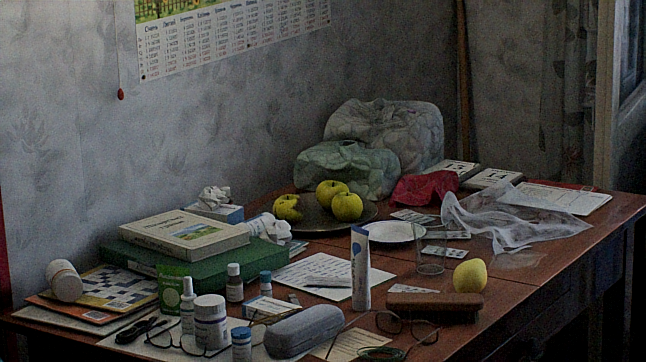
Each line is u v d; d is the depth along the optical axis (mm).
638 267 3585
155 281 2475
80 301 2380
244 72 2940
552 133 3481
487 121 3780
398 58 3501
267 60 3007
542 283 2446
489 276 2491
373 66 3400
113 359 2223
